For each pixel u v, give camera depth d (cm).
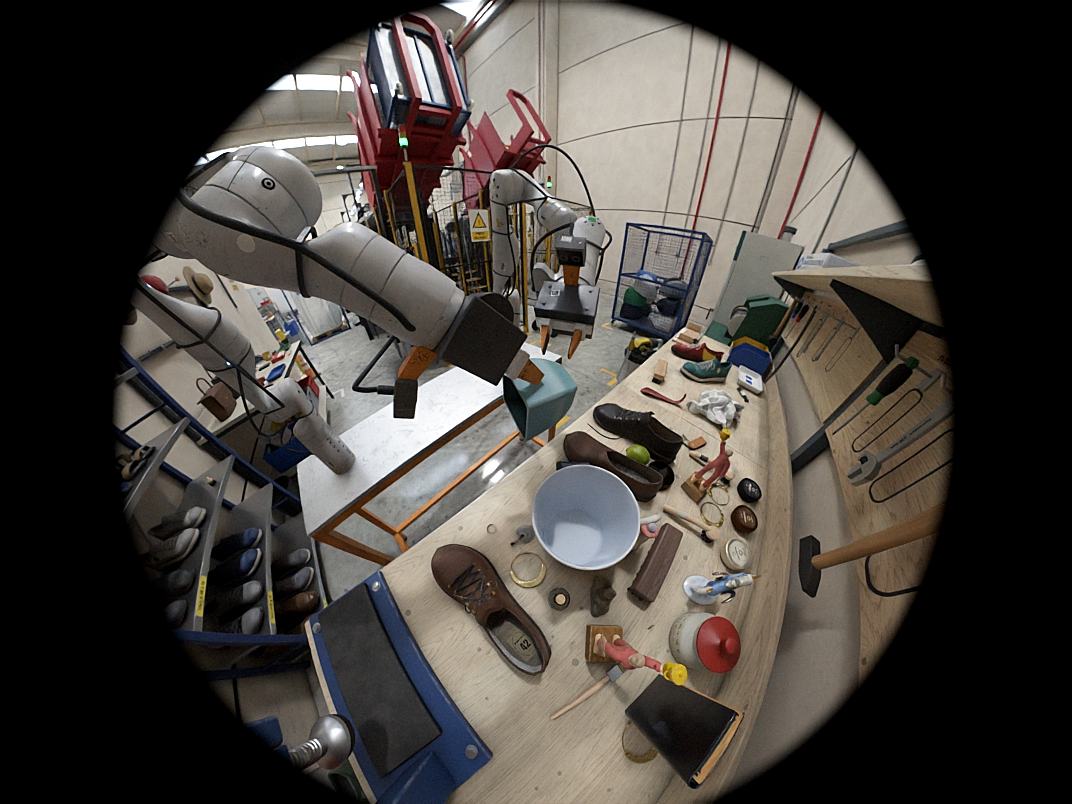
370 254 11.3
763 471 50.7
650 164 302.6
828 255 27.6
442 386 86.4
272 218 6.8
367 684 18.8
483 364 19.3
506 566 38.5
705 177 251.3
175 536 29.9
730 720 8.8
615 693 21.4
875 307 17.3
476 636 28.7
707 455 56.8
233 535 53.5
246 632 33.2
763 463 52.8
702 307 414.0
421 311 15.1
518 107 224.4
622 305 343.2
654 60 150.7
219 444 58.3
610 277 546.9
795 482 40.7
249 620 35.9
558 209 36.3
